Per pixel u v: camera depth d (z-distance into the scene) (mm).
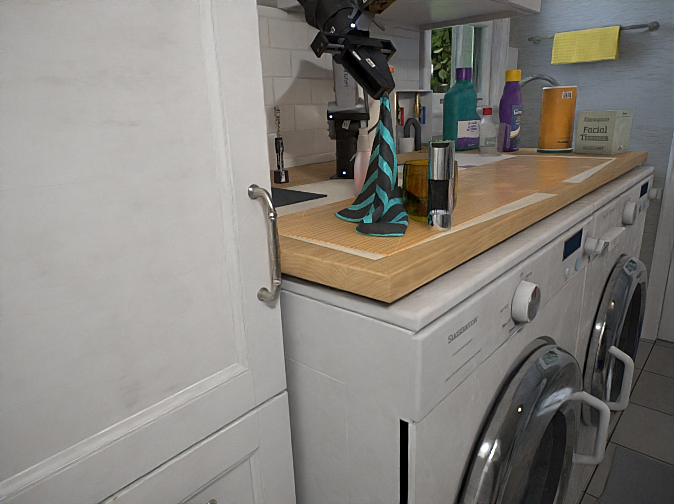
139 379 488
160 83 453
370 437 585
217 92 495
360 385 574
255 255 567
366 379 565
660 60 2143
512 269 686
